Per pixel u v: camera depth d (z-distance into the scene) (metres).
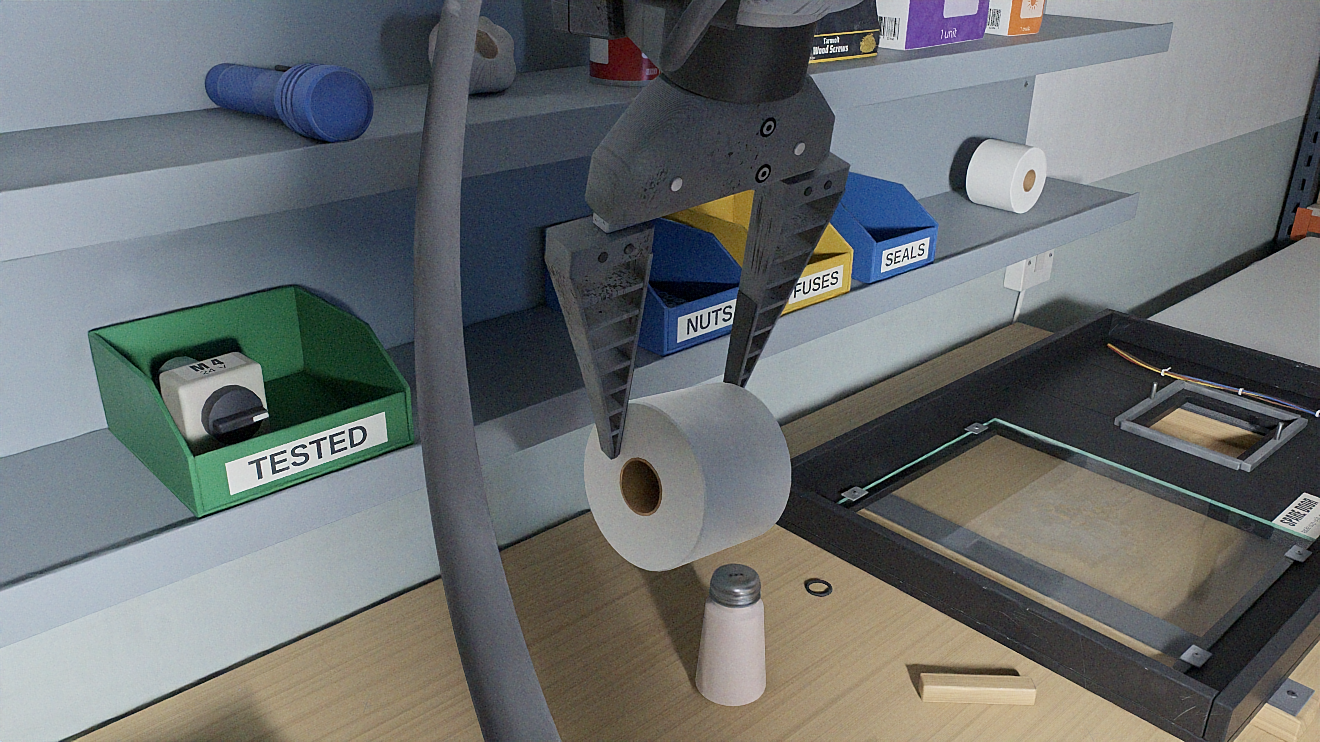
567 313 0.436
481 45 0.779
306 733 0.828
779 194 0.465
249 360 0.716
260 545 0.678
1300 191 2.300
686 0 0.345
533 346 0.911
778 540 1.085
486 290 0.955
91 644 0.823
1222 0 1.836
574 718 0.847
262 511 0.672
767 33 0.374
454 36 0.152
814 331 1.009
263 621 0.921
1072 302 1.804
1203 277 2.182
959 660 0.918
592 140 0.758
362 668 0.898
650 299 0.884
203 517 0.656
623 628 0.952
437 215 0.129
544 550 1.062
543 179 0.959
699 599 0.992
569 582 1.014
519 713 0.084
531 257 0.978
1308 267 2.048
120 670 0.845
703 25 0.228
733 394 0.518
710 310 0.913
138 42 0.702
